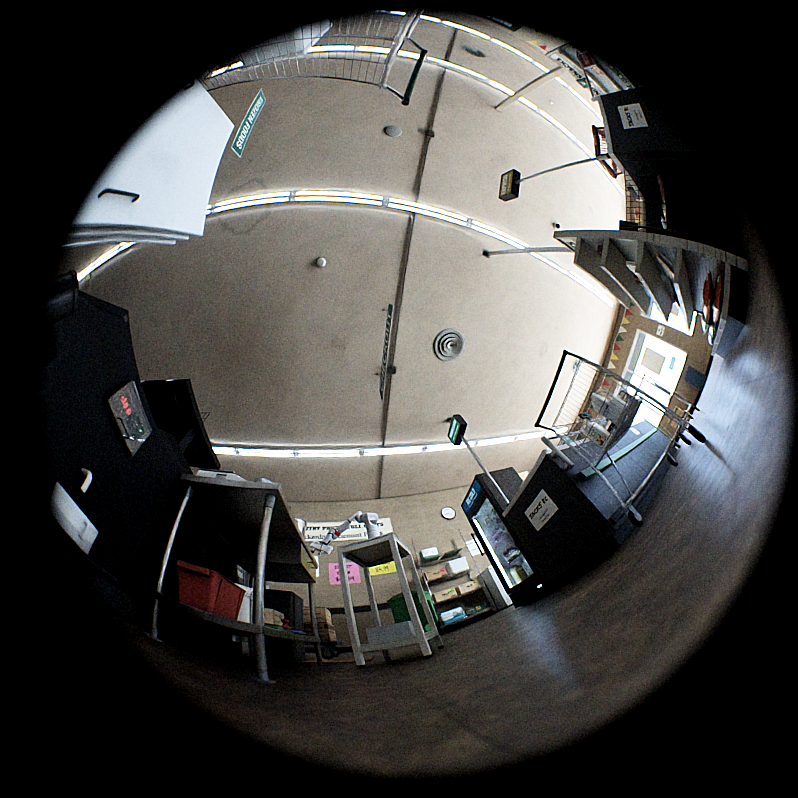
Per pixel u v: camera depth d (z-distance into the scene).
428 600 2.299
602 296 3.711
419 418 3.870
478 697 0.098
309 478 3.849
